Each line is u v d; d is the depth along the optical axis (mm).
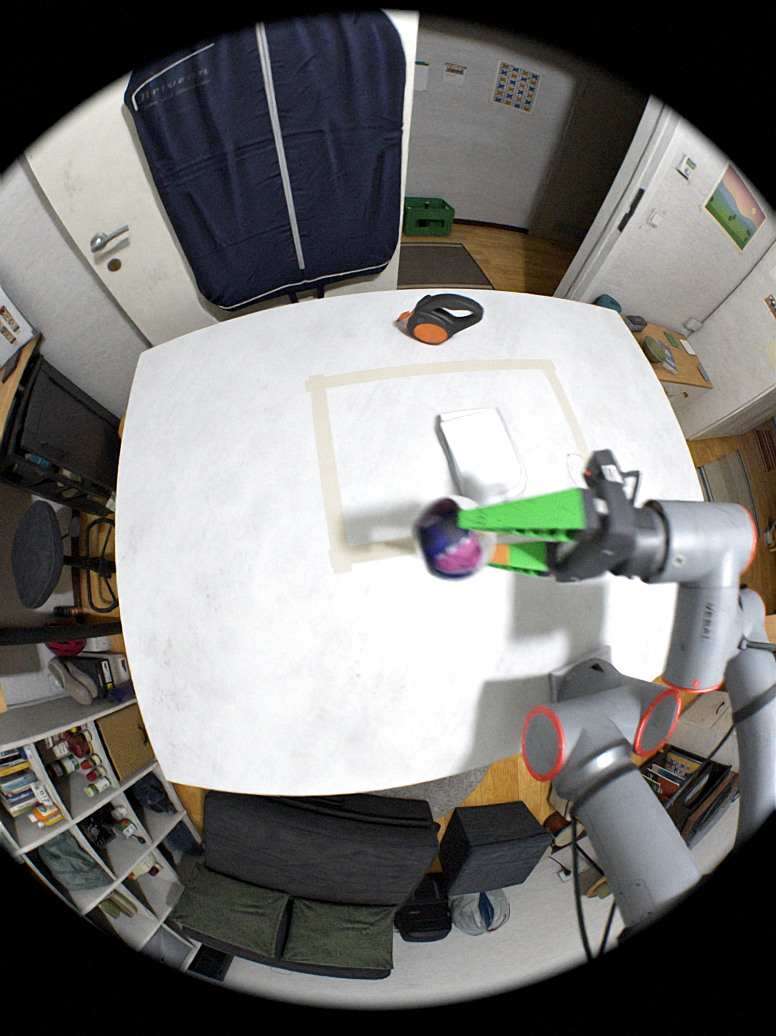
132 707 946
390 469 559
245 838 608
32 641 506
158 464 560
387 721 459
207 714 450
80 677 803
